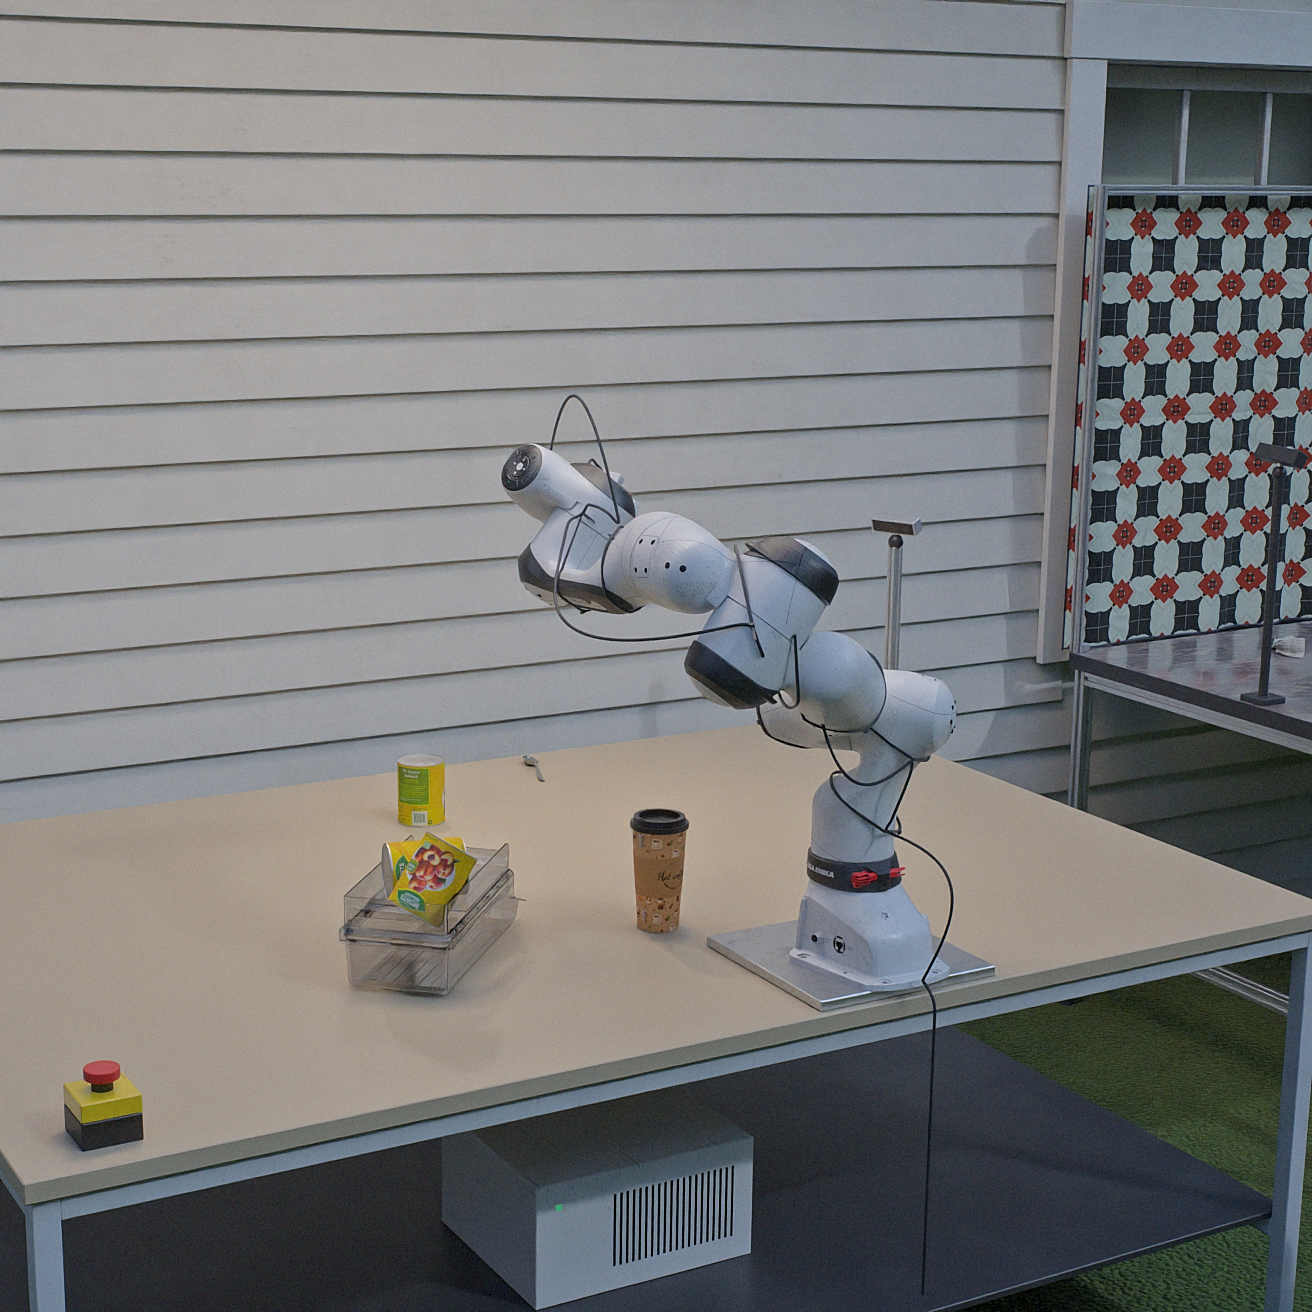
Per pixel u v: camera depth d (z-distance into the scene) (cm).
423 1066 271.6
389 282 397.6
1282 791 529.1
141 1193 247.7
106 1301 313.3
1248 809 525.8
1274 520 427.0
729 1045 282.5
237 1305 312.7
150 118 371.4
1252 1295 367.2
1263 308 488.9
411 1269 323.4
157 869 343.0
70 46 363.0
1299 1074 337.7
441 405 406.8
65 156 366.3
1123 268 464.7
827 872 300.9
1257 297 487.0
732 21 419.9
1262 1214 344.3
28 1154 246.6
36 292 368.2
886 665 416.5
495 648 421.3
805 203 434.9
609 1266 317.2
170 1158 247.5
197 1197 344.4
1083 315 462.6
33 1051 274.3
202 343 383.4
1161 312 473.3
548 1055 275.4
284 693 403.1
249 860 347.9
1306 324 495.5
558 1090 271.1
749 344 435.5
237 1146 251.3
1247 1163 415.1
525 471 300.9
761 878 343.0
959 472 466.3
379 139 390.9
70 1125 250.6
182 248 378.1
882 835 300.6
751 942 311.1
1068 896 336.8
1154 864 352.5
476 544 415.1
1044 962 309.3
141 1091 263.3
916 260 449.9
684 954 310.4
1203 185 467.3
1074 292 468.2
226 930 317.1
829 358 444.6
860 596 459.9
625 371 423.1
